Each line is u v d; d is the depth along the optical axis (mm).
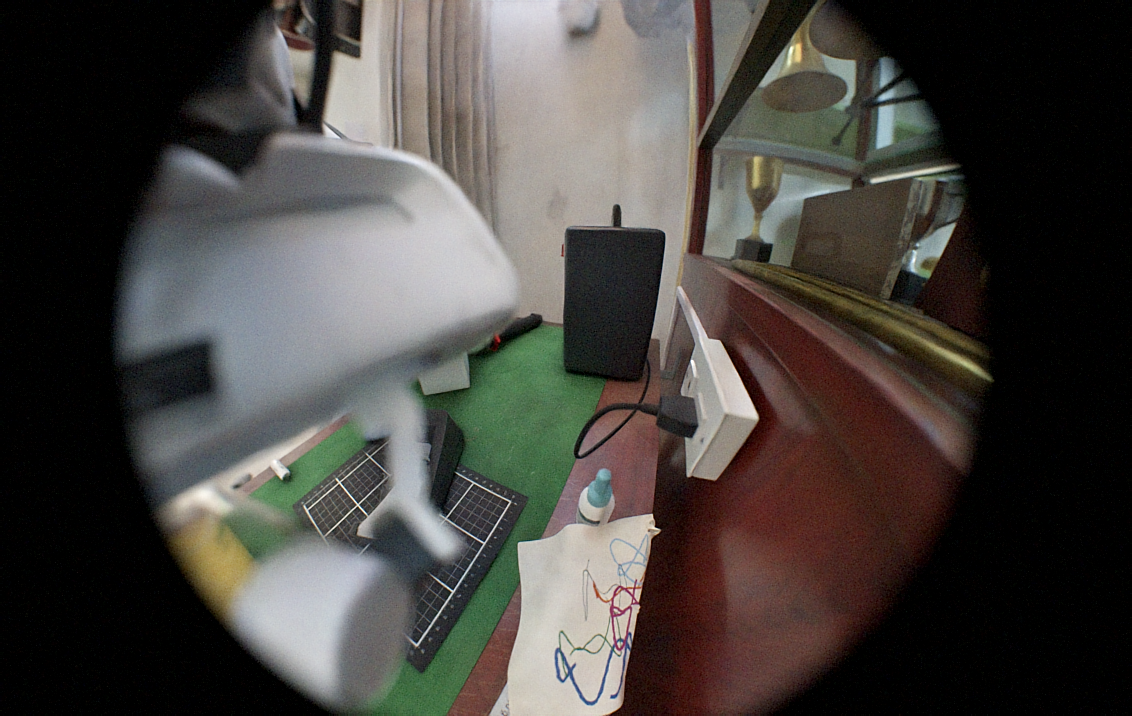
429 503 171
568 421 319
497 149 1029
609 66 668
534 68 768
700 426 146
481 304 65
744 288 172
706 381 165
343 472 209
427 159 681
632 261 306
